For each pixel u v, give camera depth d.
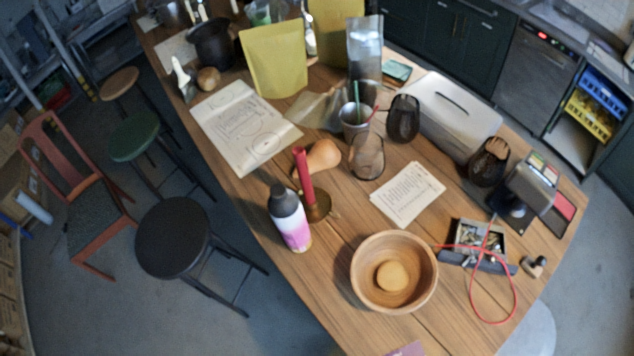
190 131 0.832
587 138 1.705
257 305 1.480
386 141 0.735
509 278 0.490
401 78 0.849
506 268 0.485
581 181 1.600
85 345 1.331
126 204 1.934
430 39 2.198
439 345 0.462
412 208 0.623
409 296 0.507
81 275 1.624
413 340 0.475
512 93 1.827
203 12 1.038
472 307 0.491
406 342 0.475
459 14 1.792
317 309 0.530
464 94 0.694
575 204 0.569
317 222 0.619
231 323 1.431
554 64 1.377
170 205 1.002
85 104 2.858
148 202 1.922
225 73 0.978
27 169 1.869
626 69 1.014
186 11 1.421
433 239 0.582
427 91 0.709
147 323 1.436
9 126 1.734
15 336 1.052
